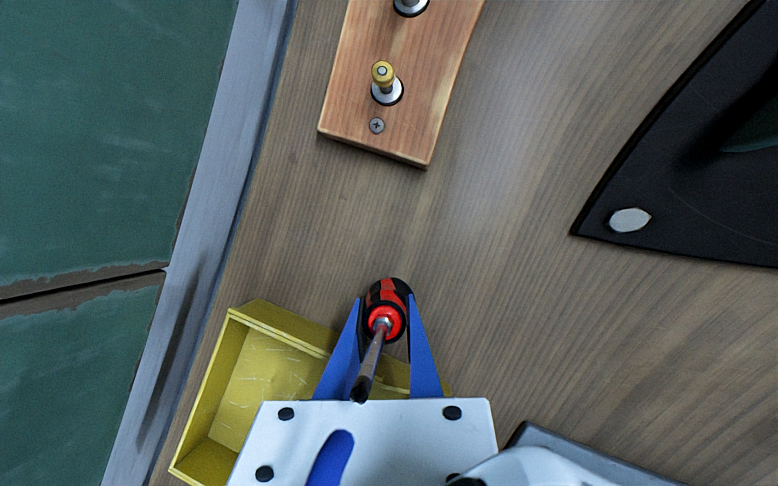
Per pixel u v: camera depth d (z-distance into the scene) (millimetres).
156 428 435
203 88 202
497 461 66
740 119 198
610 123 224
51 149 145
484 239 270
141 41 157
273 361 372
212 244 368
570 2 226
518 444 260
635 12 215
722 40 200
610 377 238
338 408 162
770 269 205
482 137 260
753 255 201
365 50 272
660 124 209
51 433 215
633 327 229
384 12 259
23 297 168
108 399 248
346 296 335
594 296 237
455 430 128
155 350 359
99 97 152
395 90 263
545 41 233
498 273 267
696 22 207
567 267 243
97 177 169
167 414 444
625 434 237
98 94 151
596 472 238
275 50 330
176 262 328
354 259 328
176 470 363
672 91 210
